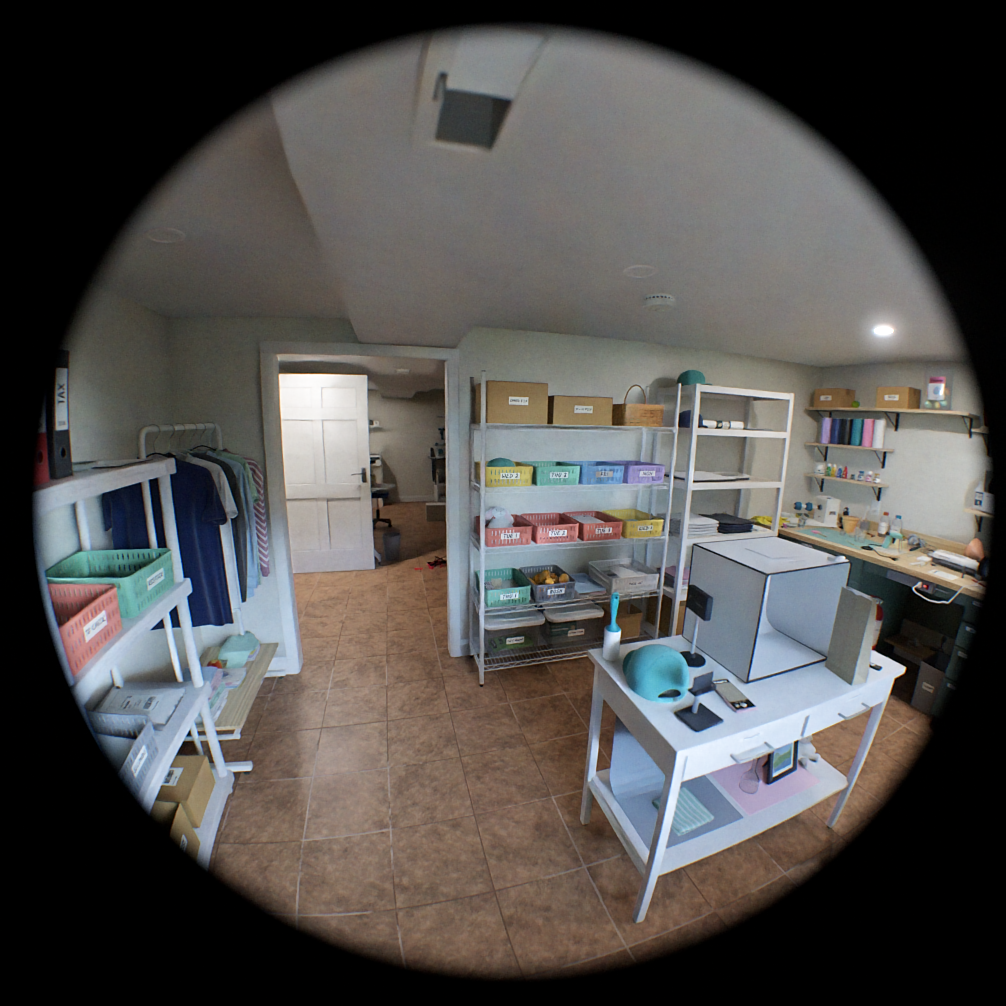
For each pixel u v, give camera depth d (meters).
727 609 1.288
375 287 1.285
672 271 1.423
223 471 1.722
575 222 1.092
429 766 1.819
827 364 3.054
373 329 1.906
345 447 4.037
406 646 2.858
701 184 0.853
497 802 1.636
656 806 1.321
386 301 1.447
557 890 1.260
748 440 3.049
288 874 1.233
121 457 1.579
